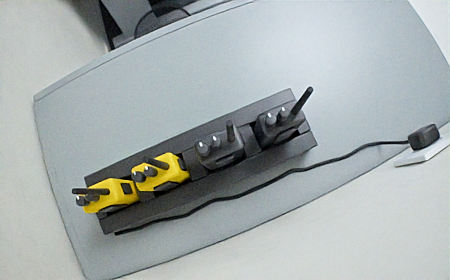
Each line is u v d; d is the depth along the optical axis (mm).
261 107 445
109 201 349
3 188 355
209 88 504
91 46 1142
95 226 465
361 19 526
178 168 363
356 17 527
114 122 497
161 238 461
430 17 529
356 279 130
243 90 502
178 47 519
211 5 1447
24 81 524
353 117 491
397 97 497
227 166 469
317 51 514
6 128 414
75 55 910
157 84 507
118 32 1472
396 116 491
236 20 527
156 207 422
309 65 509
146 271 432
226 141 359
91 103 504
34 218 407
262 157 432
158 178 352
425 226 143
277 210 467
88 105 503
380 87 500
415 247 126
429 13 531
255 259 267
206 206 470
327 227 265
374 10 531
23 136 465
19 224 360
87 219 467
